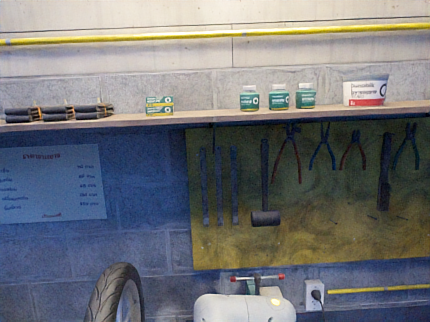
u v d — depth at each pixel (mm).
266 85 1092
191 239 1216
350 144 1082
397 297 1314
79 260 1218
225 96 1095
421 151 1135
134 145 1122
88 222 1183
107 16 1032
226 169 1121
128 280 977
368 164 1138
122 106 1088
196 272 1254
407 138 1090
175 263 1237
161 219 1192
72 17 1028
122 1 1023
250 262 1212
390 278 1292
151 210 1183
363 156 1093
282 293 1288
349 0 1050
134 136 1114
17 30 1031
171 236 1209
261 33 1030
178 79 1075
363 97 937
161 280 1253
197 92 1088
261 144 1051
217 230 1175
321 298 1253
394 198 1173
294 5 1047
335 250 1214
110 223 1187
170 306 1282
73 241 1199
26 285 1234
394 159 1100
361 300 1311
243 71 1078
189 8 1036
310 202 1164
